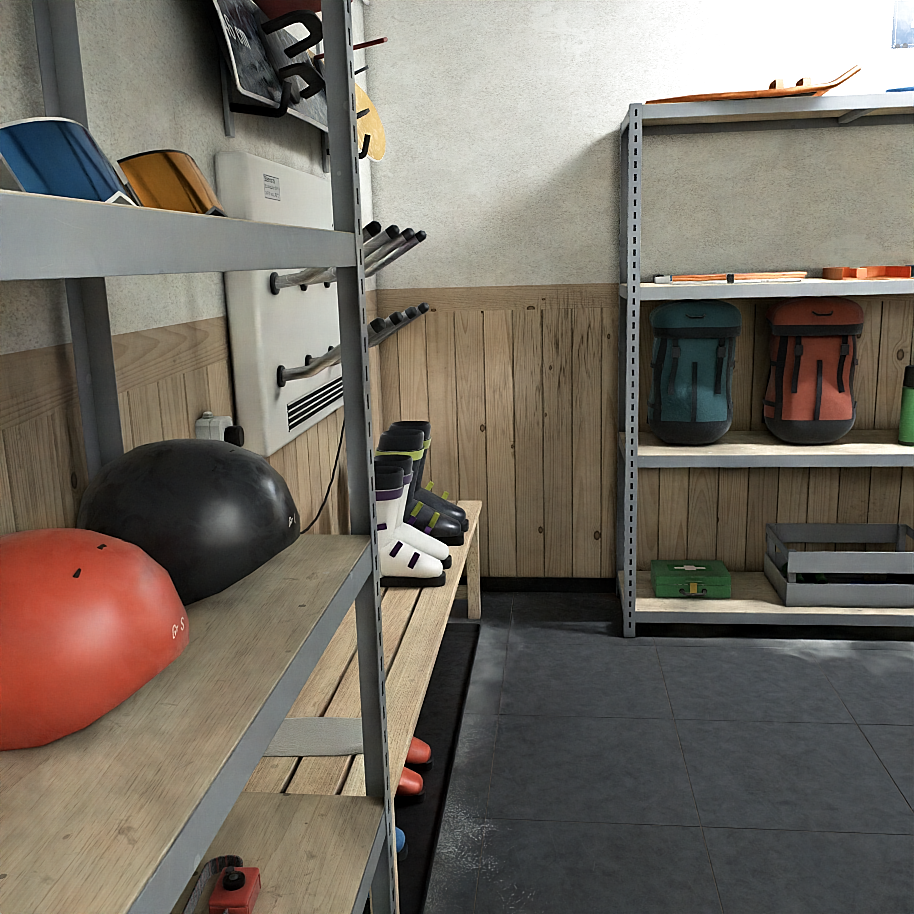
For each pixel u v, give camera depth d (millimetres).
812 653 2952
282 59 1965
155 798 648
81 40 1288
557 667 2909
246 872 1142
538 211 3267
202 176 1059
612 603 3431
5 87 1109
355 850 1229
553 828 2088
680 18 3079
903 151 3091
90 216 495
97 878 564
